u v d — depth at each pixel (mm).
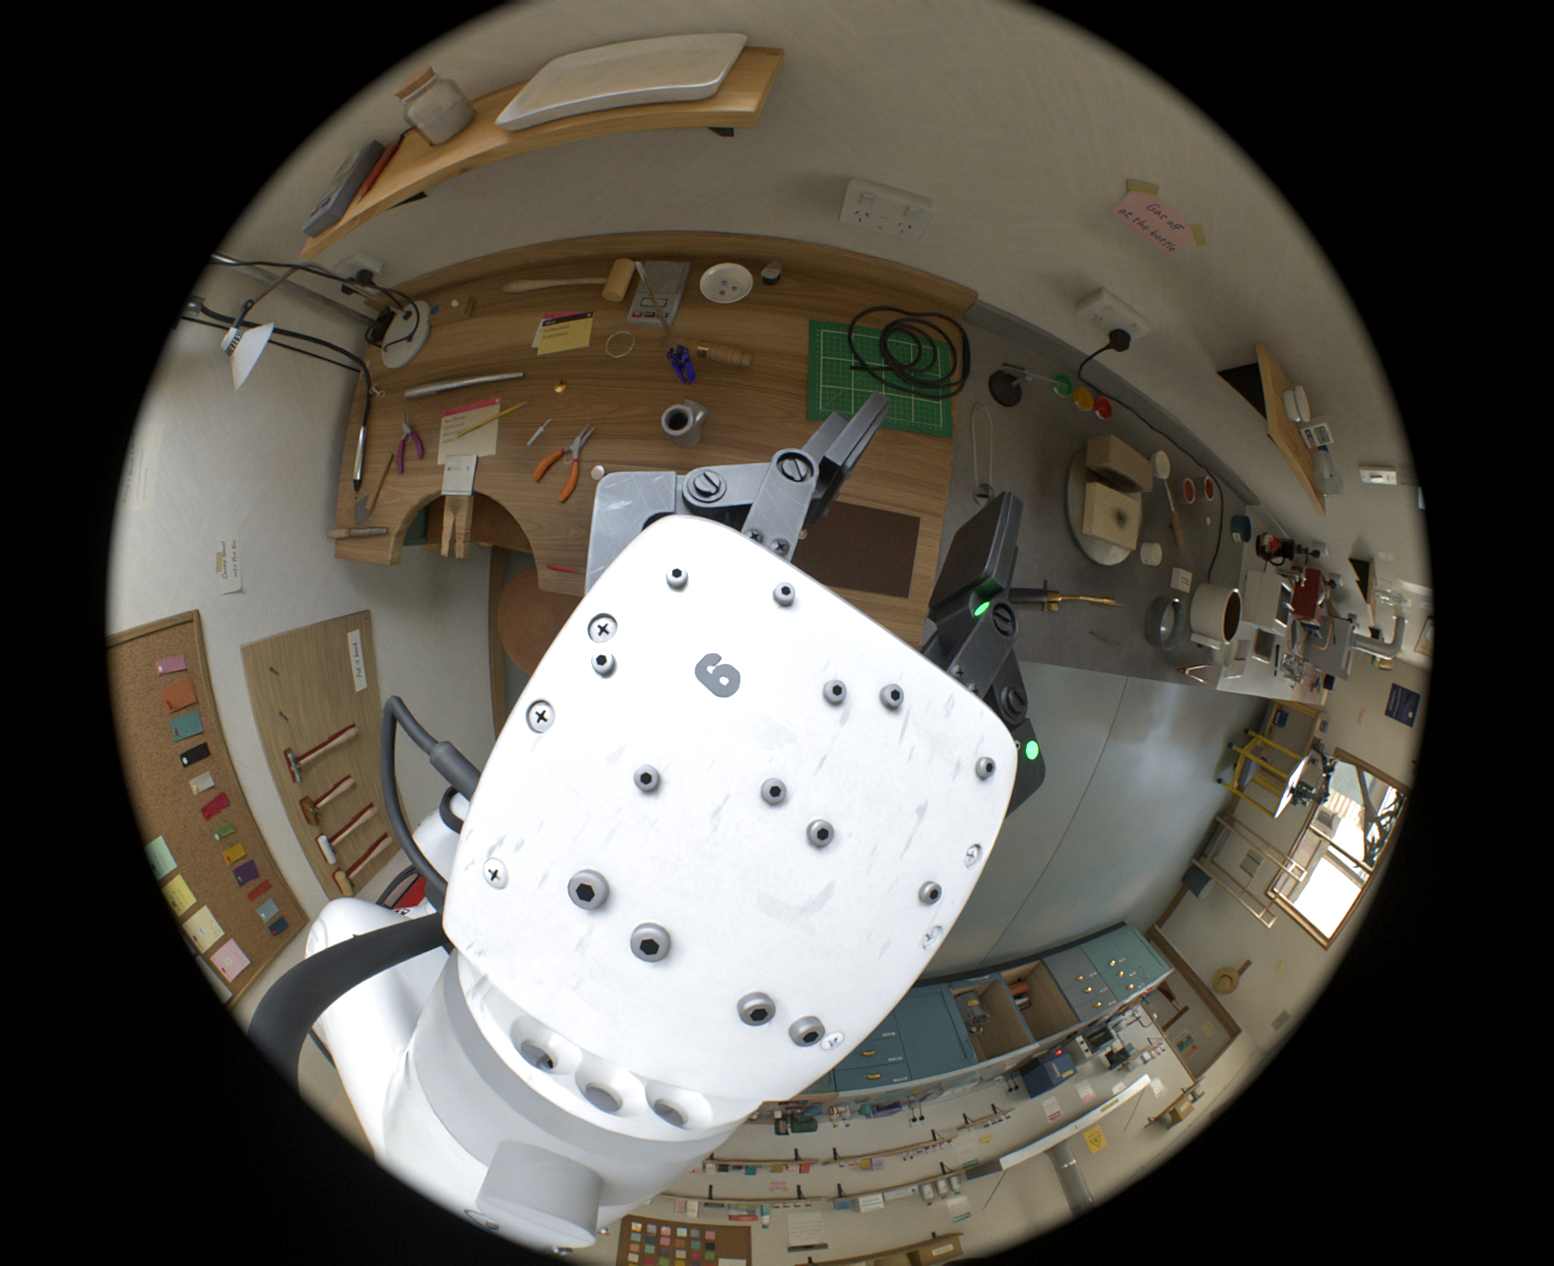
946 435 559
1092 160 125
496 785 51
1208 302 198
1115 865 2015
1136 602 649
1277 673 744
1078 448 585
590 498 566
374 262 285
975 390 565
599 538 83
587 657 61
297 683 486
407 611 919
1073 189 180
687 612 66
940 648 111
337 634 624
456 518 557
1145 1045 1032
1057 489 601
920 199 294
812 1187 702
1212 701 1776
